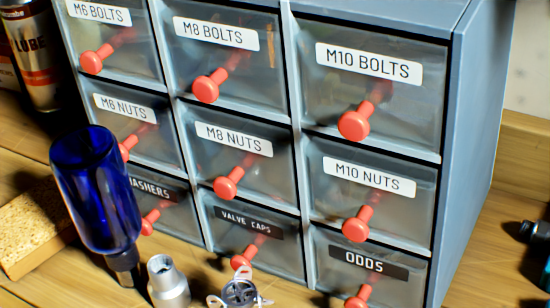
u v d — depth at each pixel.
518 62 0.485
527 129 0.489
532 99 0.498
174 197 0.487
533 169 0.508
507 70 0.460
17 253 0.496
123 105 0.447
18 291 0.498
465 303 0.452
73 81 0.690
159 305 0.463
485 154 0.454
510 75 0.496
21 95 0.734
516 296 0.450
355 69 0.326
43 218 0.522
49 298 0.491
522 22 0.462
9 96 0.735
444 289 0.443
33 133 0.670
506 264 0.475
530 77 0.487
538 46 0.467
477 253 0.487
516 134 0.496
